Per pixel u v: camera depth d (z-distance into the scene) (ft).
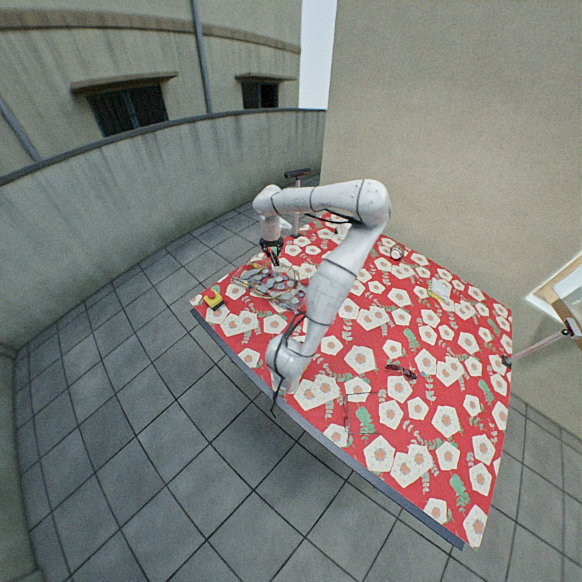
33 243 4.200
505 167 2.248
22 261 4.110
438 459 1.671
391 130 3.179
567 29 0.912
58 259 5.043
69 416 3.761
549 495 2.463
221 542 2.570
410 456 1.736
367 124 3.392
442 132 2.614
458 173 2.850
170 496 3.036
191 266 7.704
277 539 2.663
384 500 3.066
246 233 9.147
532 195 2.160
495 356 2.443
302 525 2.841
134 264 7.745
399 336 2.769
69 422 3.664
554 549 1.816
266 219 2.072
